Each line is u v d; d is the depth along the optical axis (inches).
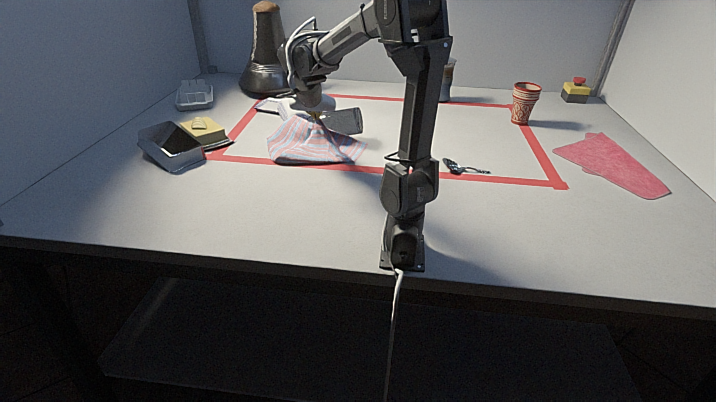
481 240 30.49
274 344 47.23
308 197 34.87
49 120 36.77
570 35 55.23
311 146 41.91
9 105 32.88
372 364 45.32
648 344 59.40
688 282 27.24
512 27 55.56
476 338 48.53
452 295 28.21
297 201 34.32
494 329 49.69
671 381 54.60
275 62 53.16
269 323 49.72
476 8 54.81
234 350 46.44
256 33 52.18
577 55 56.51
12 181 33.71
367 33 23.85
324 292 29.64
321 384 43.20
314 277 28.34
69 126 39.06
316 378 43.77
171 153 37.33
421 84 21.72
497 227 31.88
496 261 28.57
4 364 54.52
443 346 47.49
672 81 42.70
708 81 37.67
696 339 60.33
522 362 45.94
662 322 27.20
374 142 44.19
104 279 67.93
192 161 39.13
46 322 36.26
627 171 39.59
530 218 32.99
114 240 29.59
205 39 61.67
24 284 33.55
